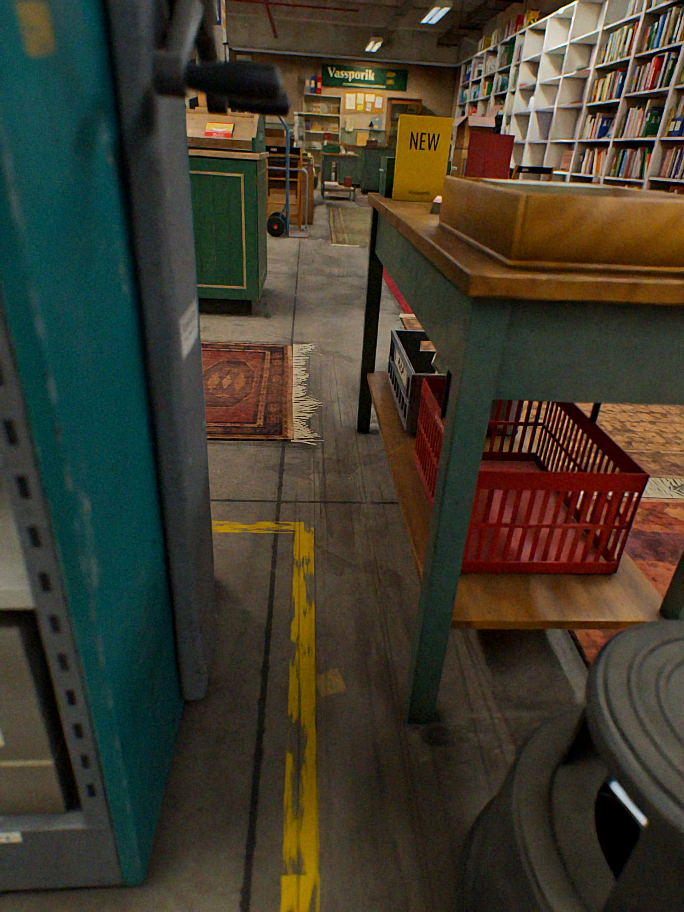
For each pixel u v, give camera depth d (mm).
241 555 1383
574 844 620
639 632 626
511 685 1089
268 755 938
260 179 3216
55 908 744
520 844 618
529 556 1014
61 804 697
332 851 818
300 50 13340
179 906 751
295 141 12159
